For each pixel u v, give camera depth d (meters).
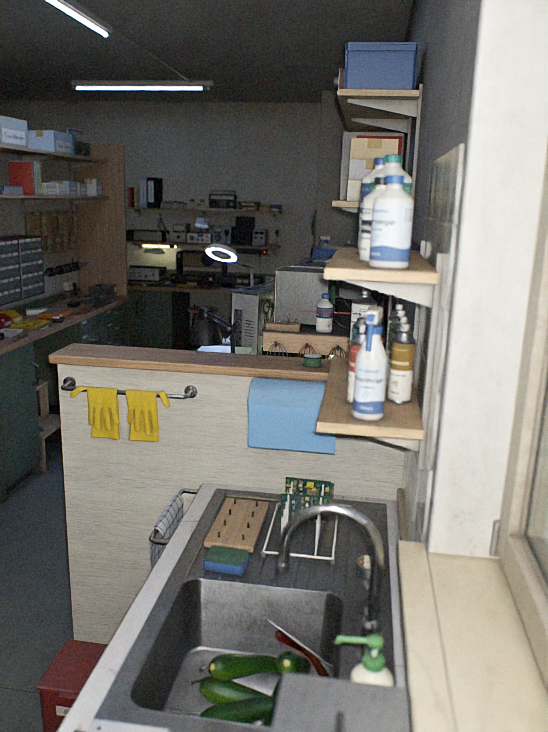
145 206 6.899
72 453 2.020
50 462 4.222
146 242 6.998
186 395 1.855
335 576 1.496
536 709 0.849
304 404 1.703
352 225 6.186
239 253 6.896
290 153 6.844
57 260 4.975
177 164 7.042
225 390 1.895
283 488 1.945
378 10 3.356
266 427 1.726
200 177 7.041
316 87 5.756
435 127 1.624
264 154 6.884
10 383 3.618
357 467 1.894
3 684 2.299
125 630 1.279
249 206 6.851
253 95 6.321
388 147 2.187
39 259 4.409
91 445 2.003
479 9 1.012
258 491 1.908
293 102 6.702
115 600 2.132
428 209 1.594
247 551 1.525
